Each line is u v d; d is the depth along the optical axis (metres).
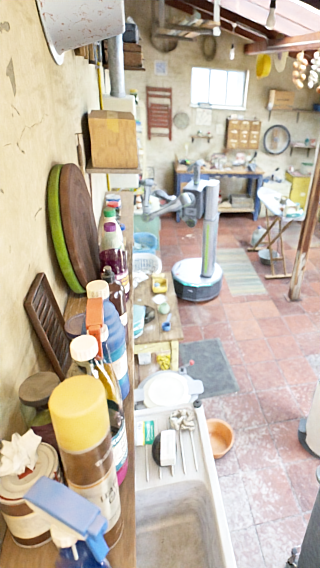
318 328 3.512
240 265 4.523
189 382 1.998
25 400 0.537
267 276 4.270
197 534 1.281
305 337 3.371
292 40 3.601
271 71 5.397
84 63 1.714
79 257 0.918
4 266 0.587
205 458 1.353
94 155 1.571
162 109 5.232
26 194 0.723
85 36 1.017
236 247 4.991
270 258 4.341
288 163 6.215
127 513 0.570
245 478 2.143
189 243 4.976
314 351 3.208
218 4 2.974
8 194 0.622
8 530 0.535
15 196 0.657
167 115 5.290
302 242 3.562
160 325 2.225
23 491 0.468
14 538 0.515
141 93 5.086
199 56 5.047
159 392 1.911
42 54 0.907
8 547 0.517
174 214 5.919
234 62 5.203
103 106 2.405
